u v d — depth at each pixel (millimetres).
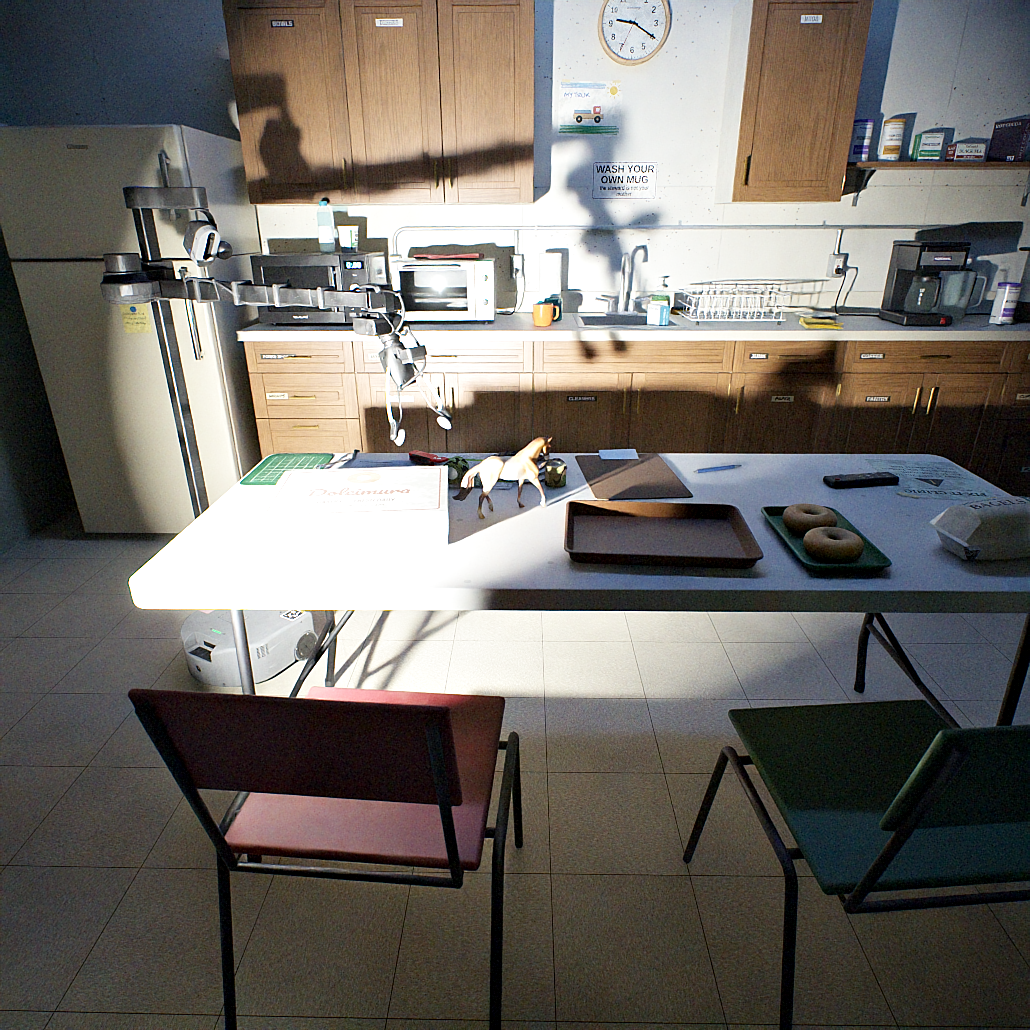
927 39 2911
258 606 1202
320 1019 1229
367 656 2267
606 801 1693
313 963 1323
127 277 1743
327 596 1191
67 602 2598
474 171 2866
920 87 2981
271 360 2909
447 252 3284
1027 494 3082
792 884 1009
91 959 1330
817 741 1232
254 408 2988
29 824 1632
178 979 1295
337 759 834
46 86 3038
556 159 3118
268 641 2081
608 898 1449
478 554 1301
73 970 1311
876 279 3297
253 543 1350
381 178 2883
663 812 1661
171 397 1988
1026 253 3238
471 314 2972
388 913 1419
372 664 2225
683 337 2801
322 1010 1243
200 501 2110
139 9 2919
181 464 2949
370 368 2910
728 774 1774
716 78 2982
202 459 2938
